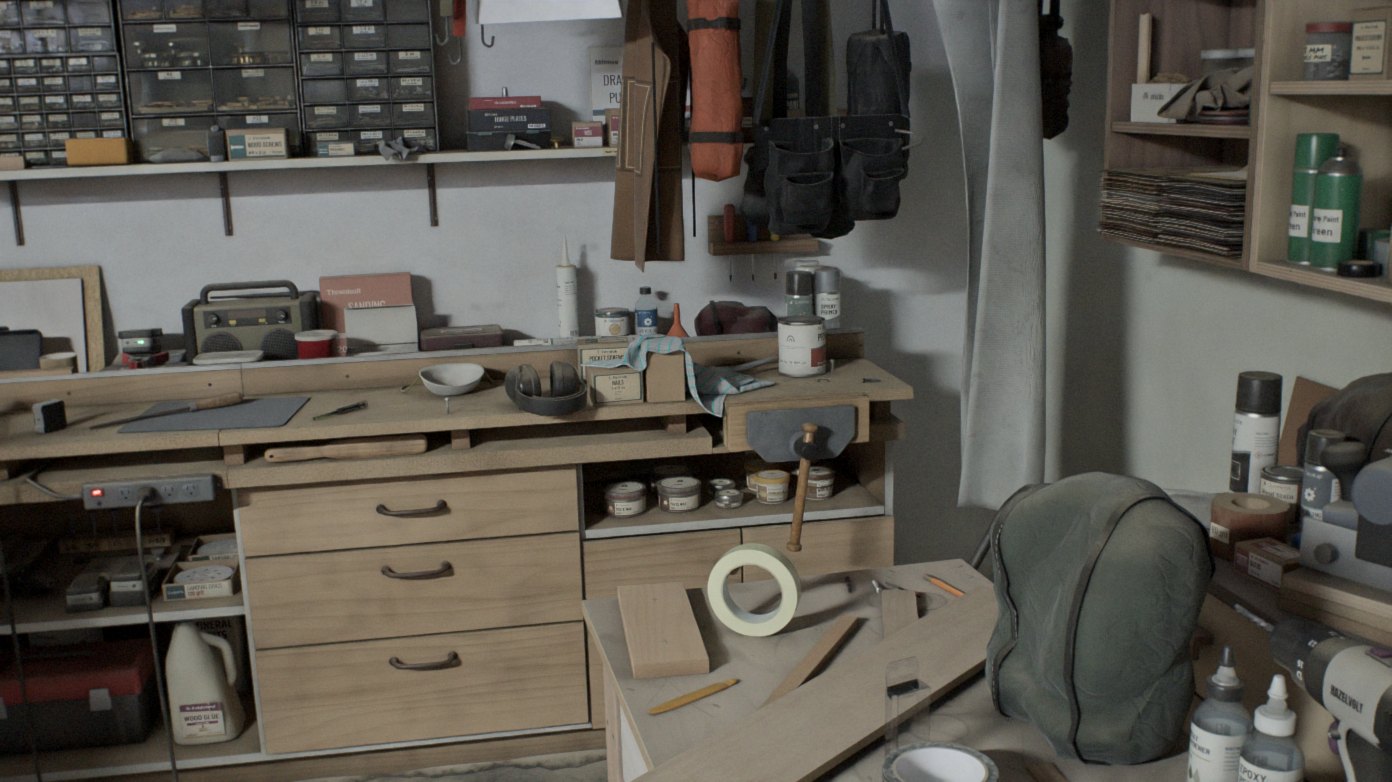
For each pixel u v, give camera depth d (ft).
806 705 4.687
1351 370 7.418
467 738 9.803
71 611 9.256
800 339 9.729
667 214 9.665
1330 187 6.380
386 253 10.910
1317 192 6.457
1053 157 10.961
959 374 12.064
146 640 10.110
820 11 9.573
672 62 9.417
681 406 9.092
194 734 9.636
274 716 9.432
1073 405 10.905
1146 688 4.209
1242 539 5.675
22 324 10.343
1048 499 4.479
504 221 11.026
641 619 5.540
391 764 9.983
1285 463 7.895
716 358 10.254
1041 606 4.455
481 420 8.862
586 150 10.179
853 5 11.153
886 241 11.662
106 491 8.572
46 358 9.747
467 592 9.488
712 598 5.506
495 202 10.979
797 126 9.135
